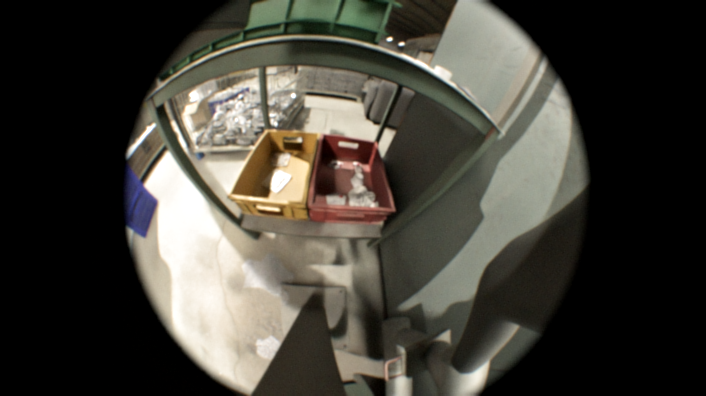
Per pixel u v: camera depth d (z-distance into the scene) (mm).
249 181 499
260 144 549
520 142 120
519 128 115
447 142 323
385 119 666
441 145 348
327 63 94
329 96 2107
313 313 408
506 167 159
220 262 462
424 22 3021
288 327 398
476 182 235
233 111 840
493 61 107
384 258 647
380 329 502
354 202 636
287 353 118
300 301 500
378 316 549
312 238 727
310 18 63
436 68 212
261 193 548
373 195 647
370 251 767
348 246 754
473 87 198
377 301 601
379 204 624
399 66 98
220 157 829
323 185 665
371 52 87
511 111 105
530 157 103
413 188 485
